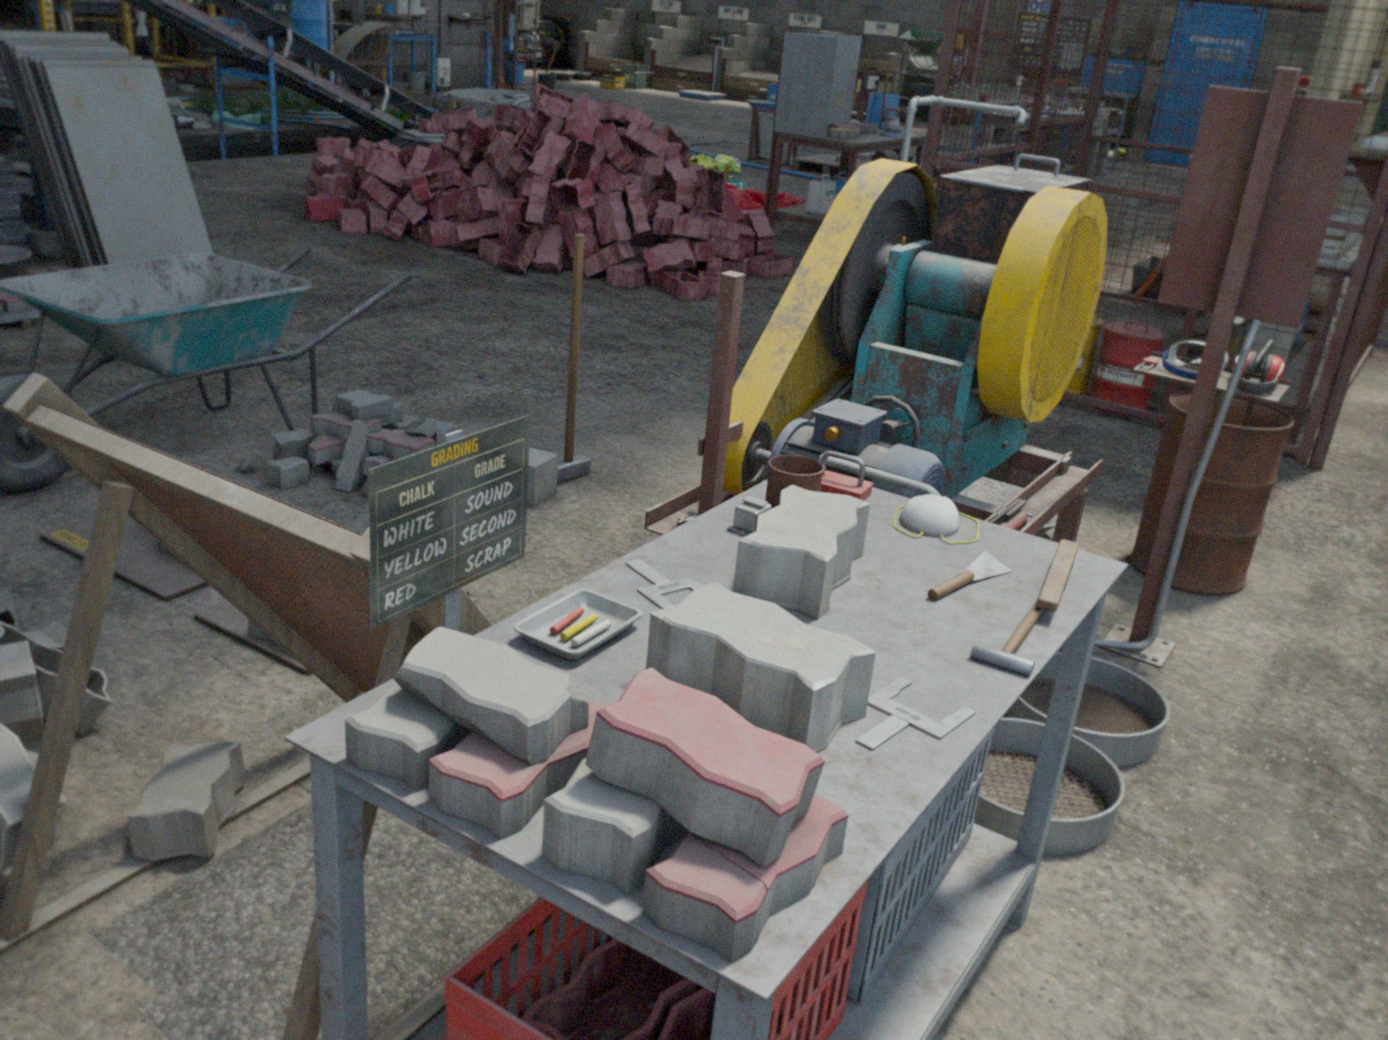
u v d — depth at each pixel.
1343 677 3.575
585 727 1.453
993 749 3.057
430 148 8.388
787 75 8.497
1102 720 3.212
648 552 2.062
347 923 1.595
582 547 3.942
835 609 1.928
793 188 11.763
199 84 15.450
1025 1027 2.228
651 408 5.294
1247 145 3.123
